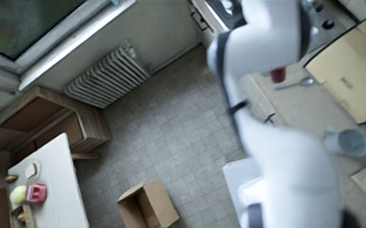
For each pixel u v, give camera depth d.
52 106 1.829
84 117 2.011
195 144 1.914
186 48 2.135
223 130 1.851
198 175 1.835
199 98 2.010
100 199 2.144
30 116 1.820
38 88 1.624
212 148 1.848
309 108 0.903
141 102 2.247
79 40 1.414
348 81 0.780
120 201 1.754
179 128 2.011
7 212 1.855
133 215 1.795
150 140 2.095
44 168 1.550
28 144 2.105
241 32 0.337
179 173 1.903
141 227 1.790
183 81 2.120
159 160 2.006
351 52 0.756
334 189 0.263
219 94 1.946
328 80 0.851
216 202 1.726
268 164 0.302
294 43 0.294
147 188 1.663
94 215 2.124
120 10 1.334
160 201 1.652
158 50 1.961
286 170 0.280
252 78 1.028
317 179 0.261
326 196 0.259
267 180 0.312
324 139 0.855
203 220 1.728
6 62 1.409
